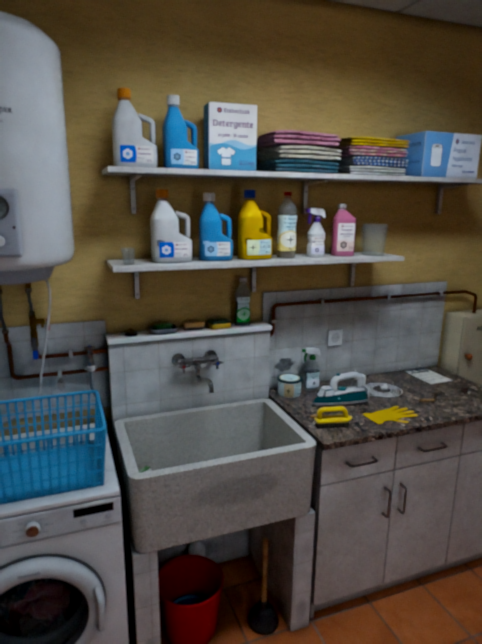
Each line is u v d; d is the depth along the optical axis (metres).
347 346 2.528
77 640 1.643
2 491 1.517
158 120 1.950
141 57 1.875
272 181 2.182
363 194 2.364
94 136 1.881
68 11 1.755
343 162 2.100
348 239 2.198
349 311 2.481
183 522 1.732
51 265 1.570
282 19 2.032
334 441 1.893
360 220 2.392
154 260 1.910
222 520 1.791
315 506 1.989
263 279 2.279
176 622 1.921
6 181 1.410
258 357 2.251
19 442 1.484
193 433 2.172
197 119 2.004
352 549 2.084
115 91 1.871
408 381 2.540
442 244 2.607
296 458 1.840
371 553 2.131
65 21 1.759
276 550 2.137
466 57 2.391
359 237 2.412
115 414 2.067
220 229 1.970
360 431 1.978
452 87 2.403
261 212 2.042
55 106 1.503
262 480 1.809
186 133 1.852
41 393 2.026
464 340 2.632
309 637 2.031
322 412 1.991
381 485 2.057
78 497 1.570
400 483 2.091
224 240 1.979
